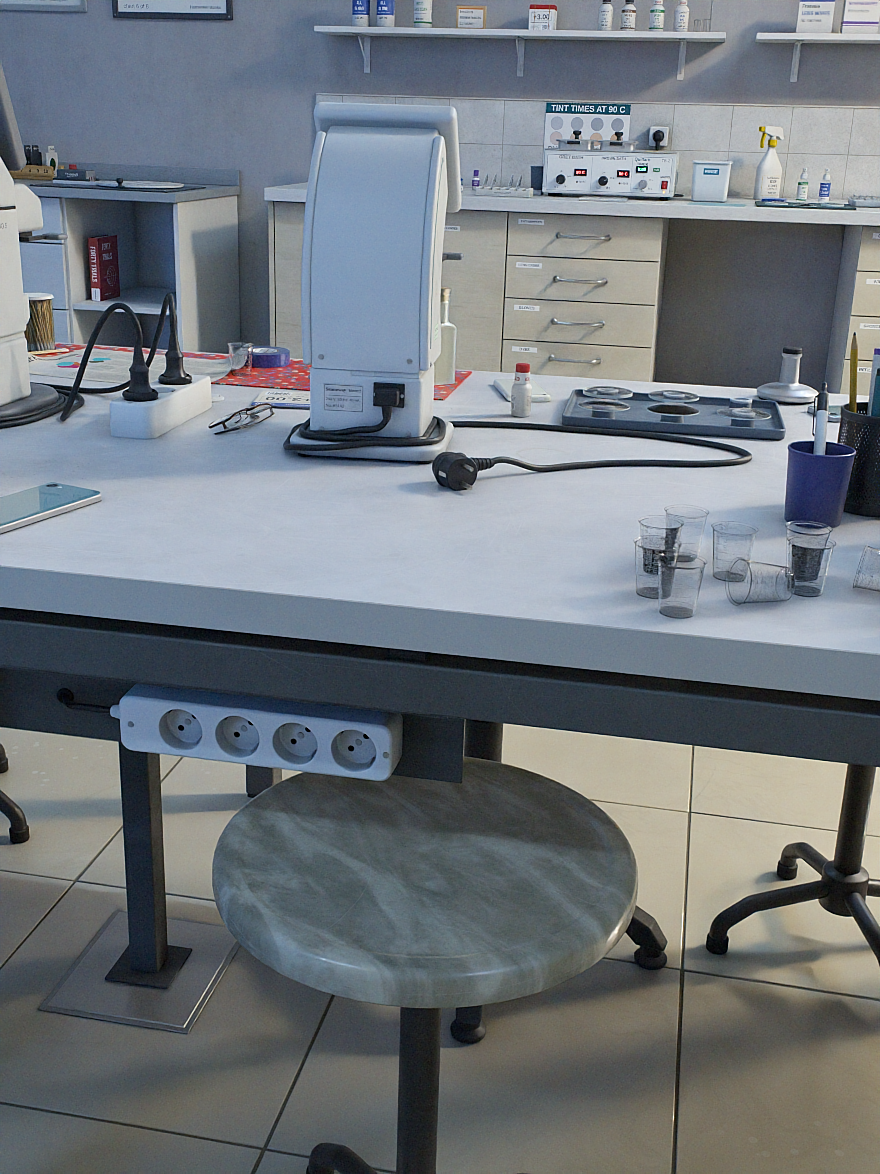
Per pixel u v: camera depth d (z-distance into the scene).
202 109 4.954
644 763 2.437
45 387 1.659
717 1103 1.598
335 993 0.995
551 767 2.411
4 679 1.214
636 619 0.998
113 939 1.868
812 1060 1.677
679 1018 1.749
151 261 5.145
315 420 1.439
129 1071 1.621
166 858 2.081
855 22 4.275
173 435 1.521
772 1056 1.681
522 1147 1.520
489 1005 1.759
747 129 4.581
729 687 1.005
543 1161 1.501
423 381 1.419
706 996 1.791
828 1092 1.623
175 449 1.459
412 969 0.982
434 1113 1.231
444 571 1.091
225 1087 1.599
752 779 2.391
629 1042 1.697
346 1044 1.678
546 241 4.286
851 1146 1.539
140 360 1.498
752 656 0.966
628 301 4.294
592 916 1.053
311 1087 1.603
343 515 1.236
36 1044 1.663
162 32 4.894
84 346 2.057
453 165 1.459
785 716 0.980
